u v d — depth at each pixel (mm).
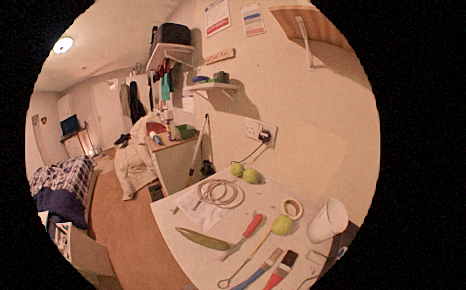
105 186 1228
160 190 1324
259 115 388
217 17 294
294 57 177
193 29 475
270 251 157
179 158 762
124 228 725
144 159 1300
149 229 798
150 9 358
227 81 396
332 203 128
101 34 355
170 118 644
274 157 377
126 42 861
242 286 74
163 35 410
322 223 103
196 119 816
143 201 1127
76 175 703
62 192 323
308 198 242
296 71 198
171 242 218
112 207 927
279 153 352
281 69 240
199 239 211
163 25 365
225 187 418
